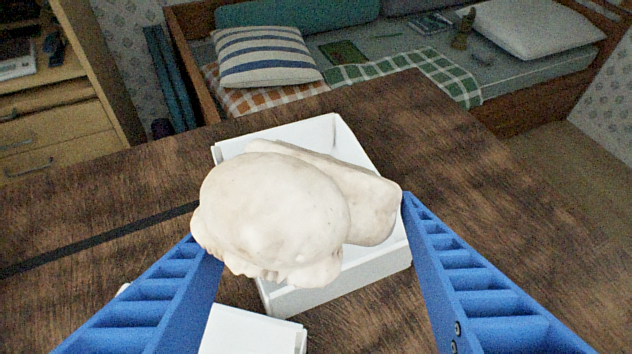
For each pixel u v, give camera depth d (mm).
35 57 1045
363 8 1761
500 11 1798
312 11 1663
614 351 579
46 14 1230
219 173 98
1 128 1038
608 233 1682
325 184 100
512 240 709
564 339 88
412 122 925
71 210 714
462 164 837
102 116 1154
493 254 688
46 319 577
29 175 1182
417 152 856
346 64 1519
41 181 757
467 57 1730
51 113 1074
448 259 122
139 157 812
